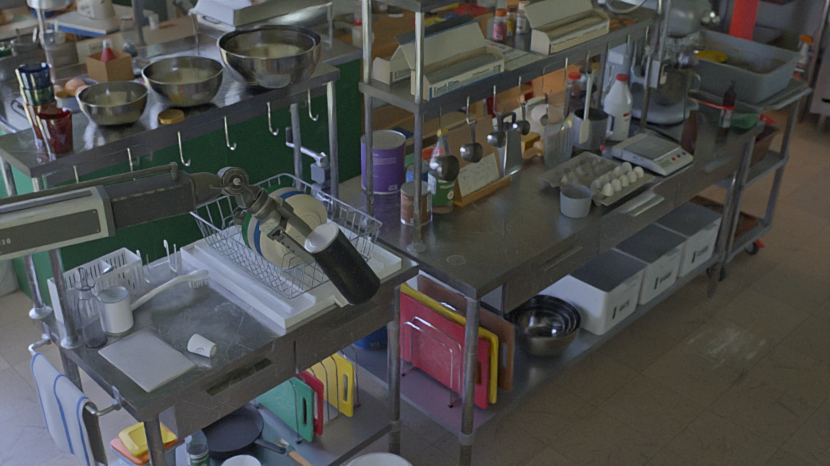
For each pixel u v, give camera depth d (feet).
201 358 8.033
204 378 7.834
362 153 10.608
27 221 6.334
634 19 11.121
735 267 14.792
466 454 10.354
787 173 17.722
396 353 9.903
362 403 10.652
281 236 7.162
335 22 16.162
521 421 11.618
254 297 8.774
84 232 6.567
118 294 8.247
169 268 9.277
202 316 8.571
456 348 10.418
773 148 18.695
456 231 9.965
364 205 10.431
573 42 10.182
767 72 13.800
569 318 11.708
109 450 11.111
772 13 21.435
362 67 15.319
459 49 9.302
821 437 11.415
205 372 7.868
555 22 10.258
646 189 10.851
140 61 13.739
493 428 11.503
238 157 13.732
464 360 9.744
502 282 9.291
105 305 8.144
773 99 13.220
